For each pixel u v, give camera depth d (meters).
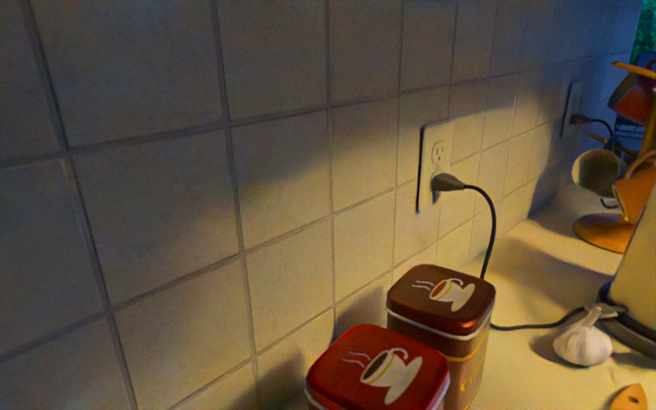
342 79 0.397
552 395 0.462
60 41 0.232
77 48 0.238
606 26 0.966
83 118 0.249
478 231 0.729
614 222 0.813
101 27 0.244
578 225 0.824
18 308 0.250
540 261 0.730
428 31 0.475
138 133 0.275
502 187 0.758
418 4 0.450
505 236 0.823
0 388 0.254
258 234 0.371
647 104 0.737
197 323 0.348
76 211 0.260
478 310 0.398
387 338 0.365
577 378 0.483
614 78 1.143
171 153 0.294
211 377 0.374
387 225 0.517
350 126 0.421
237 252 0.359
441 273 0.461
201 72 0.295
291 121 0.365
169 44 0.274
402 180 0.515
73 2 0.232
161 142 0.287
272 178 0.366
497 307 0.611
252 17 0.312
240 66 0.316
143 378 0.324
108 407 0.309
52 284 0.260
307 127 0.380
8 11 0.213
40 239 0.249
